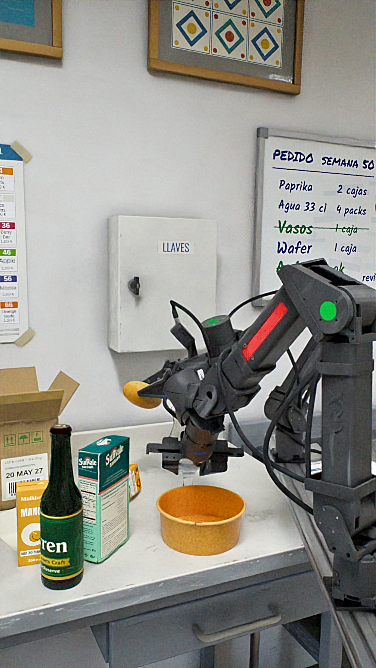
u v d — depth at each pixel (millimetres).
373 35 1561
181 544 903
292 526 1005
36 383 1206
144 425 1397
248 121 1437
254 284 1489
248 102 1430
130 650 861
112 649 849
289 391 1152
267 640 1678
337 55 1521
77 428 1352
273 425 741
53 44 1202
